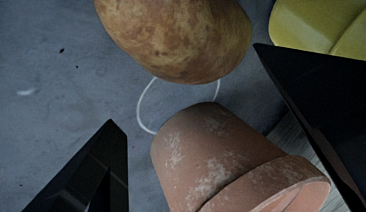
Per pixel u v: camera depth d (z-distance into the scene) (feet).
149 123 0.826
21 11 0.509
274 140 1.151
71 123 0.702
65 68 0.611
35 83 0.600
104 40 0.613
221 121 0.805
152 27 0.404
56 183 0.332
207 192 0.682
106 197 0.364
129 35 0.417
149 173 0.970
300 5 0.689
